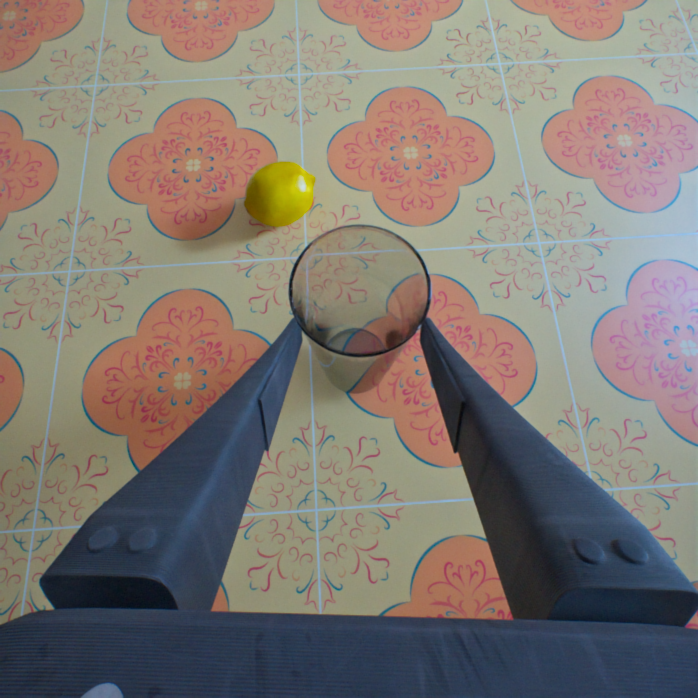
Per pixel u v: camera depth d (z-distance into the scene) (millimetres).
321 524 285
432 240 347
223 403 103
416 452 299
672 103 387
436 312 329
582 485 72
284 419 306
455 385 114
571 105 387
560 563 58
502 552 77
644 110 385
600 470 295
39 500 290
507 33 413
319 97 391
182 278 338
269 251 345
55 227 352
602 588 54
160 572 58
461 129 379
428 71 399
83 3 427
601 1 424
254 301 332
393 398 310
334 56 405
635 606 56
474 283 336
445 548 281
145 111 387
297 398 310
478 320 327
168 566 59
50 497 291
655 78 396
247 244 347
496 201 358
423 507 288
